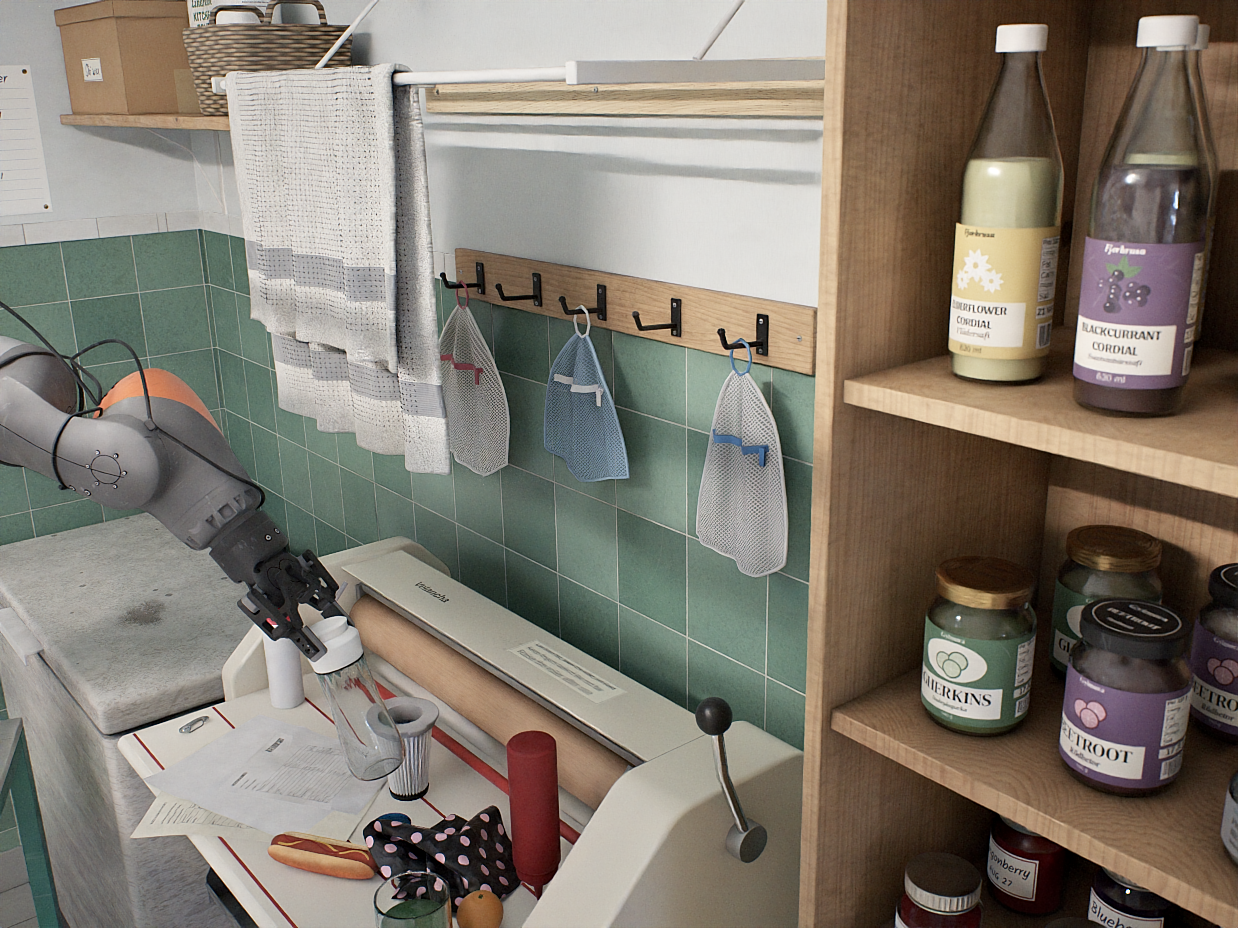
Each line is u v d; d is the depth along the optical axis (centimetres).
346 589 194.1
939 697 94.1
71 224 255.3
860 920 108.8
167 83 223.8
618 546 171.7
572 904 125.1
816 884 102.9
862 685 100.6
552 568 186.7
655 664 170.7
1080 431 75.6
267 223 152.1
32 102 245.7
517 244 175.8
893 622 101.4
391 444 147.3
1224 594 90.0
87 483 123.9
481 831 143.5
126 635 213.4
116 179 259.6
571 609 184.9
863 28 82.8
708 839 128.5
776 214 134.6
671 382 155.0
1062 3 96.9
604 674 155.8
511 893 139.2
